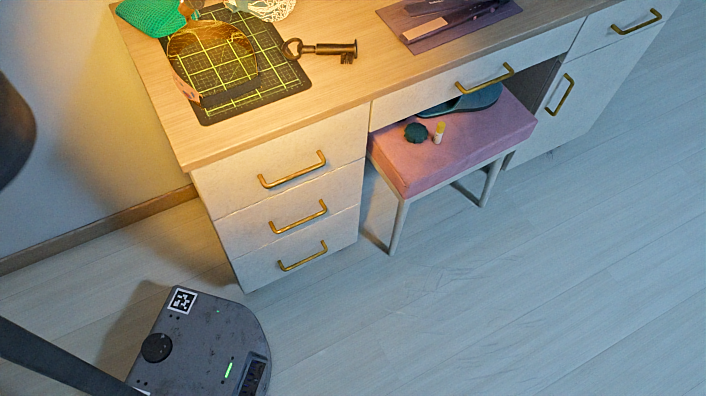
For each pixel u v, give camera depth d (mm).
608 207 1705
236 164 903
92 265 1539
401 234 1627
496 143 1259
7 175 330
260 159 927
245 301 1493
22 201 1337
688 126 1903
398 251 1595
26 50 1027
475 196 1712
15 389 1350
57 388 1354
